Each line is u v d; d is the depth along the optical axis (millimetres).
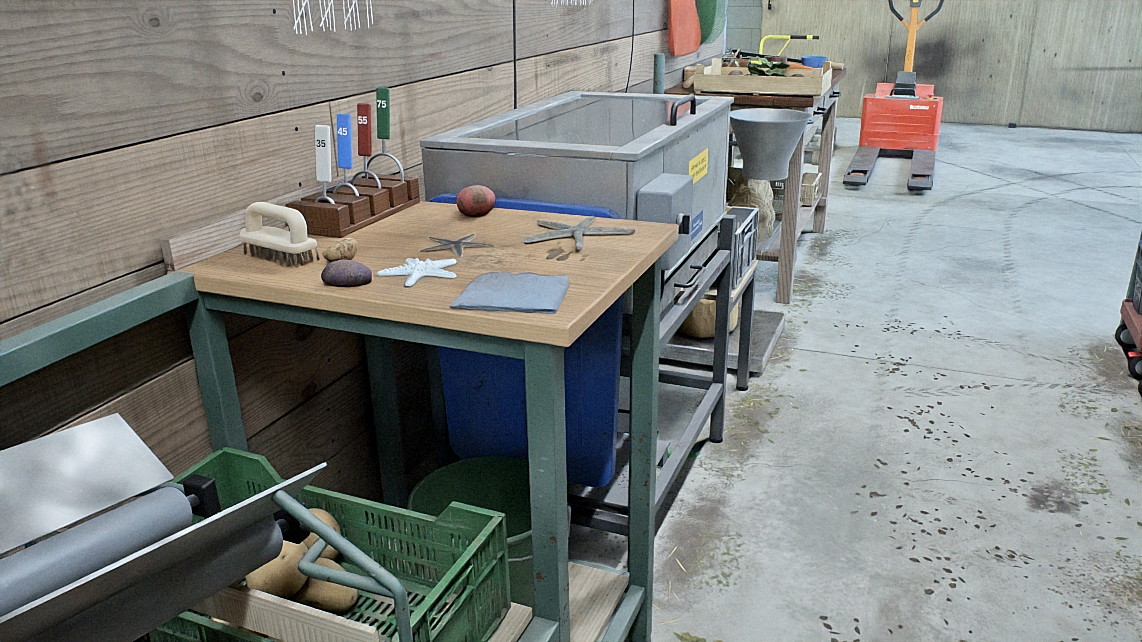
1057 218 4773
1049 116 7413
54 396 1152
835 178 5755
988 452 2471
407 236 1429
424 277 1233
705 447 2531
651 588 1746
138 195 1238
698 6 3815
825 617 1851
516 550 1439
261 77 1435
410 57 1834
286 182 1529
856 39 7743
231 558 896
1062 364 3009
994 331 3295
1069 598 1886
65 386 1166
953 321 3396
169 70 1258
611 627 1613
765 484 2342
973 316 3441
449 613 1061
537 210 1618
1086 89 7230
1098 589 1910
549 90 2514
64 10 1089
